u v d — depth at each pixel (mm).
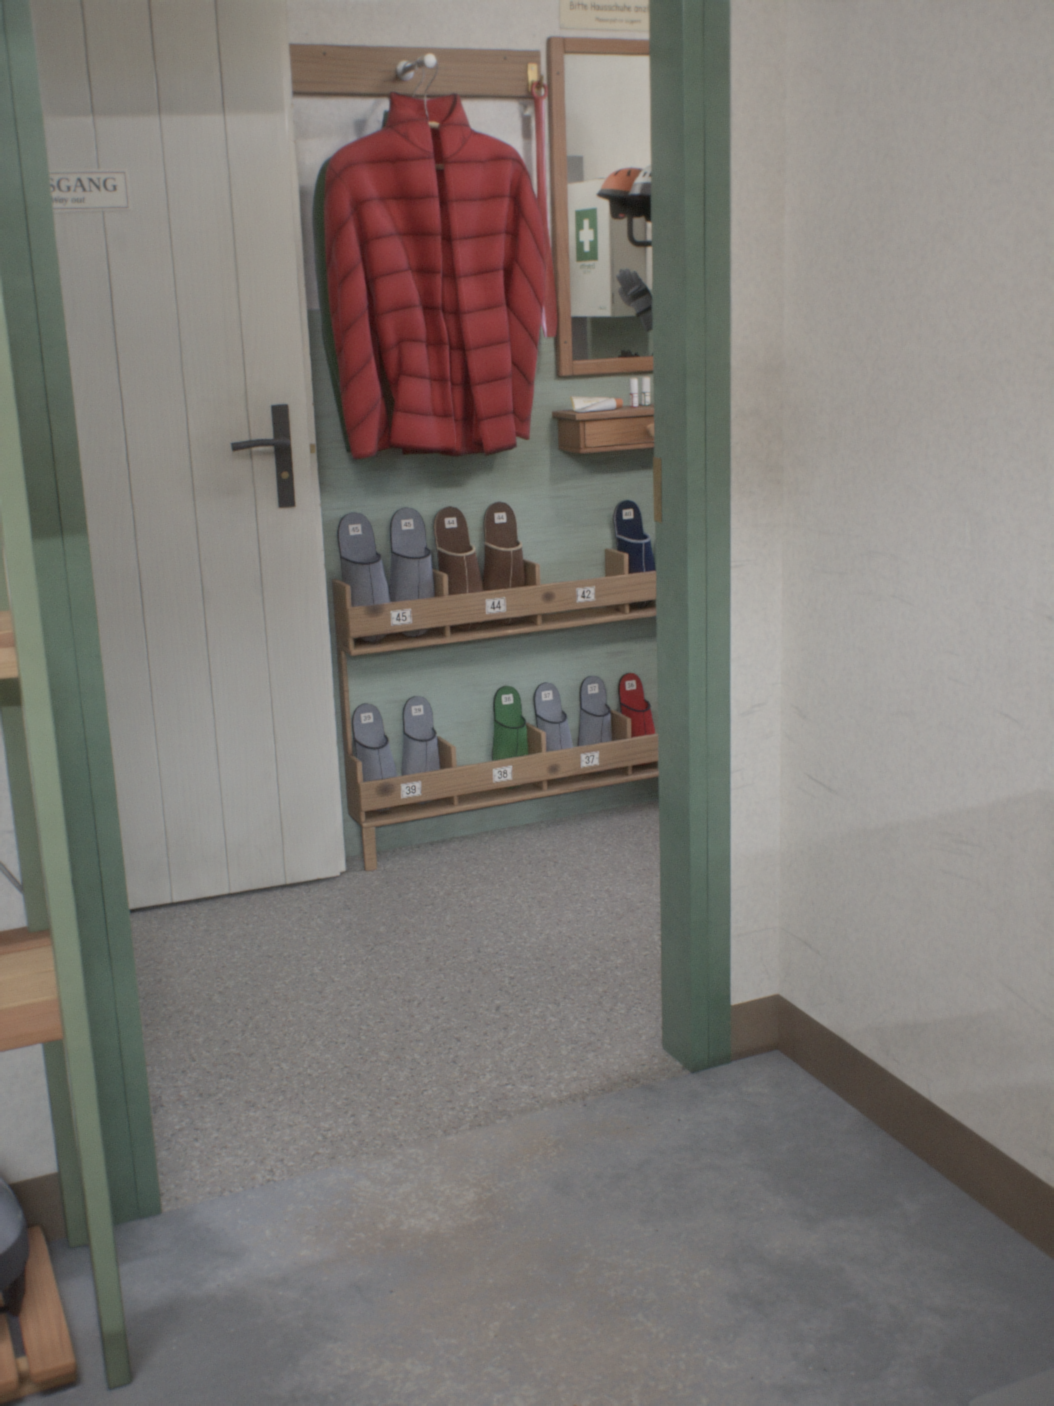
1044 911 2080
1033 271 1937
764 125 2357
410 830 3852
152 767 3429
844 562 2388
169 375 3248
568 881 3591
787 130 2369
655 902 3452
